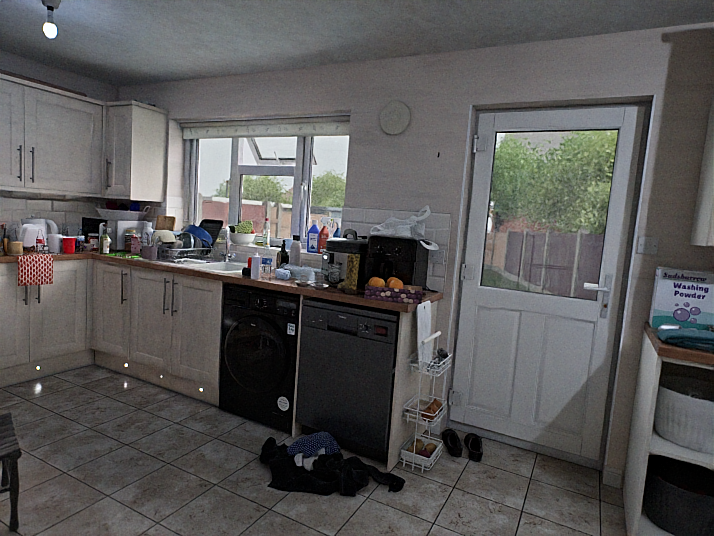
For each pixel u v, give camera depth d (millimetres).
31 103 3296
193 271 3020
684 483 2130
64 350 3438
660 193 2298
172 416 2889
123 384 3339
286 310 2701
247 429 2788
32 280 3145
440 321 2872
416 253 2591
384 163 2993
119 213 3874
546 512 2186
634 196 2461
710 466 1784
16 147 3243
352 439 2516
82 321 3535
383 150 2992
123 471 2268
